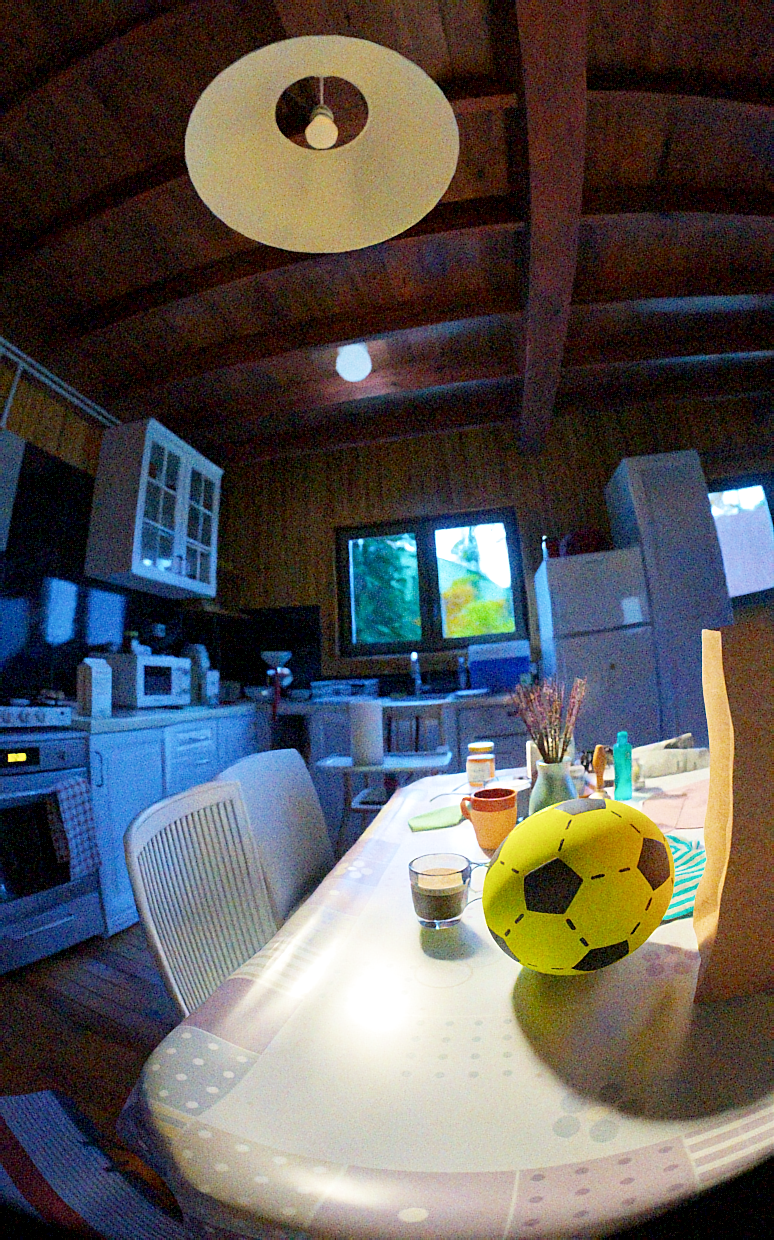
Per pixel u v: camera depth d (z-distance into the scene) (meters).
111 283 1.918
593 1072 0.134
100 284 1.912
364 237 0.944
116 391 2.544
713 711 0.355
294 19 0.816
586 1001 0.232
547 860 0.321
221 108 0.664
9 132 1.085
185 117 1.213
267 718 2.611
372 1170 0.072
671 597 2.173
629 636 2.166
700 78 0.881
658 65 0.905
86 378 2.417
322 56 0.602
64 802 1.140
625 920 0.253
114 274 1.869
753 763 0.235
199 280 1.850
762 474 2.728
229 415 2.909
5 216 1.430
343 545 3.465
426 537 3.313
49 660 1.924
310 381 2.816
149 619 2.718
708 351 2.166
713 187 1.320
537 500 3.130
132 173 1.394
